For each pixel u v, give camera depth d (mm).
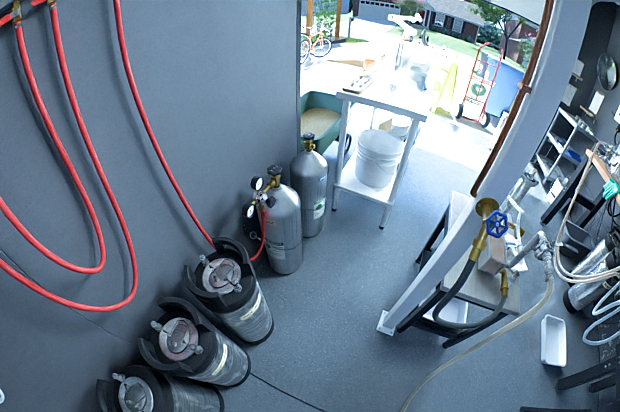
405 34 3865
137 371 480
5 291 170
